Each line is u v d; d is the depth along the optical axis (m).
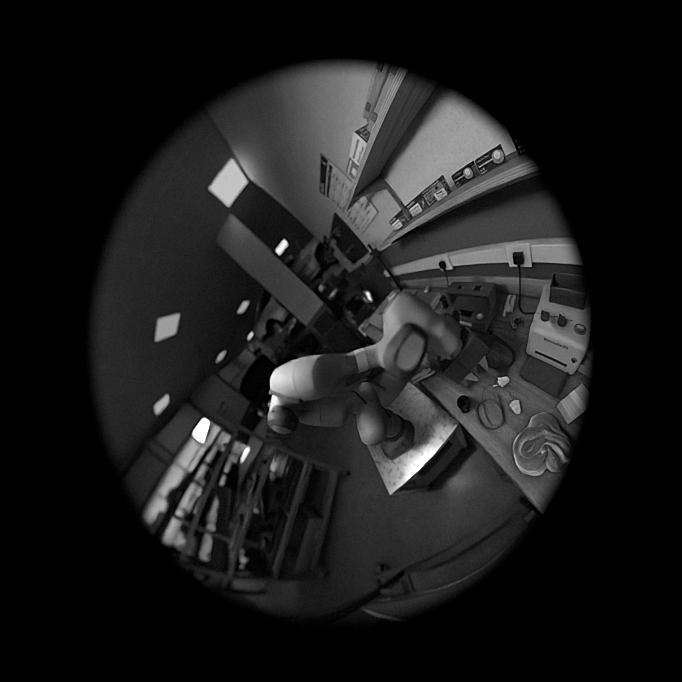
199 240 1.369
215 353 4.623
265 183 1.212
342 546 0.695
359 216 0.810
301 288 2.315
